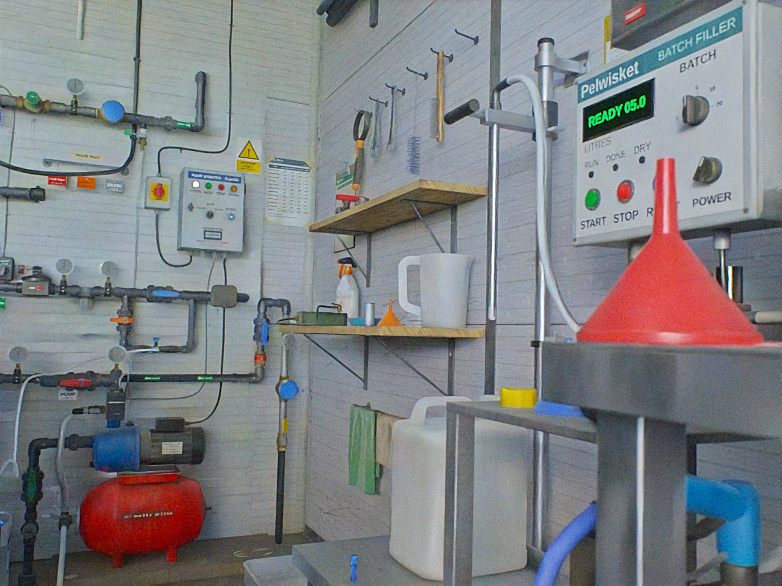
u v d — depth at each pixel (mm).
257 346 2872
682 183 841
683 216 838
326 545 1397
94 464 2424
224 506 2864
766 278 1064
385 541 1434
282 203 3066
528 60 1667
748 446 1079
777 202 772
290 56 3112
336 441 2739
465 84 1939
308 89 3142
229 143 2937
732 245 1122
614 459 438
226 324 2898
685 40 848
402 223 2274
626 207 926
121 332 2649
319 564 1282
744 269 1100
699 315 415
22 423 2569
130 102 2776
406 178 2262
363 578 1215
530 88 1282
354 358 2605
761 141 766
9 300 2568
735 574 619
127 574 2339
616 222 942
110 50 2754
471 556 915
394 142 2363
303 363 3076
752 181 755
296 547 1380
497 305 1739
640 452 420
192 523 2476
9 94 2592
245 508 2899
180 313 2823
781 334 846
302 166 3112
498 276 1741
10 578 2402
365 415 2297
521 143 1677
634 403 384
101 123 2728
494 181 1389
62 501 2389
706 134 812
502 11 1782
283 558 1485
